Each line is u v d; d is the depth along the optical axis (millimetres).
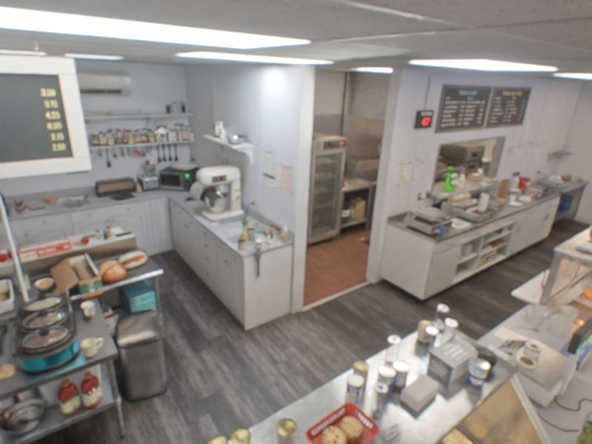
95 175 5245
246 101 4217
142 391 3018
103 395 2628
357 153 6997
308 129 3546
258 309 3952
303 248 4017
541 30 949
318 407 1568
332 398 1615
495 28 945
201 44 1699
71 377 2520
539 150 6816
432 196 5087
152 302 3503
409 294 4719
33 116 1484
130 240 3634
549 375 2065
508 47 1397
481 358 1789
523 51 1533
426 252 4265
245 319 3885
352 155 6934
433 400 1624
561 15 743
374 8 732
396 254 4642
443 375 1735
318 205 5851
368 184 6233
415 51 1704
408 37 1202
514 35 1044
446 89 4529
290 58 2724
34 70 1423
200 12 869
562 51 1472
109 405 2572
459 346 1813
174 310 4225
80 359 2366
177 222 5223
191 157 5986
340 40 1342
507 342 2443
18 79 1420
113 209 4952
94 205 4788
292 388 3223
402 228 4486
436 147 4816
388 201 4566
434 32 1038
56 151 1568
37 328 2391
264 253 3754
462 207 4860
